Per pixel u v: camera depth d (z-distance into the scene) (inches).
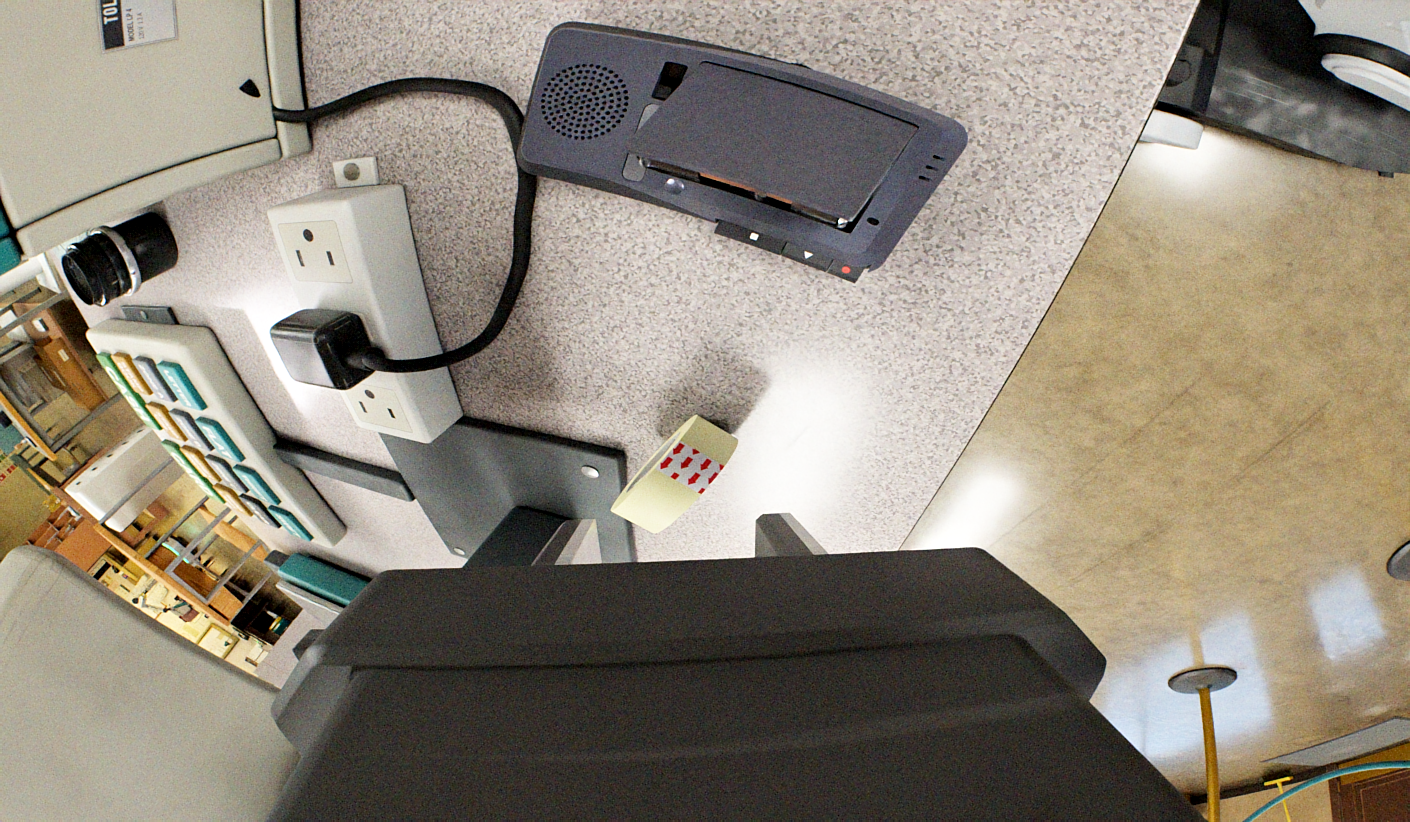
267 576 94.39
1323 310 27.73
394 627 2.14
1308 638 61.75
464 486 11.40
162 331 8.20
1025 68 3.30
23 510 199.80
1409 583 46.64
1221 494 45.85
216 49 2.10
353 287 5.91
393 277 6.25
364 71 3.73
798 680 2.14
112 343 8.23
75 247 4.20
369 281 5.87
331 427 11.16
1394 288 23.48
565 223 5.85
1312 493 41.88
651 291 6.62
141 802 3.49
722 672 2.18
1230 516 47.79
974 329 6.14
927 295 5.90
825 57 3.62
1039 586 65.84
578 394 8.58
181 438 11.46
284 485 13.01
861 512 9.62
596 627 2.30
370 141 4.75
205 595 72.96
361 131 4.59
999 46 3.16
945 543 62.79
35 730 2.26
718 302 6.60
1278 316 29.75
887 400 7.41
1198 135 17.97
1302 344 30.71
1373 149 13.61
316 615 21.79
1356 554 46.12
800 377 7.41
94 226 2.42
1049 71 3.26
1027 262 5.20
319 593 19.69
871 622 2.44
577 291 6.79
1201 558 54.16
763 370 7.43
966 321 6.07
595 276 6.53
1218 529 49.77
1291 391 34.38
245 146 3.65
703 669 2.19
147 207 5.43
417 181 5.37
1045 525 56.21
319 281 5.85
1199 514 48.86
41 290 50.74
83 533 125.87
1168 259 29.55
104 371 75.40
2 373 50.19
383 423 8.60
